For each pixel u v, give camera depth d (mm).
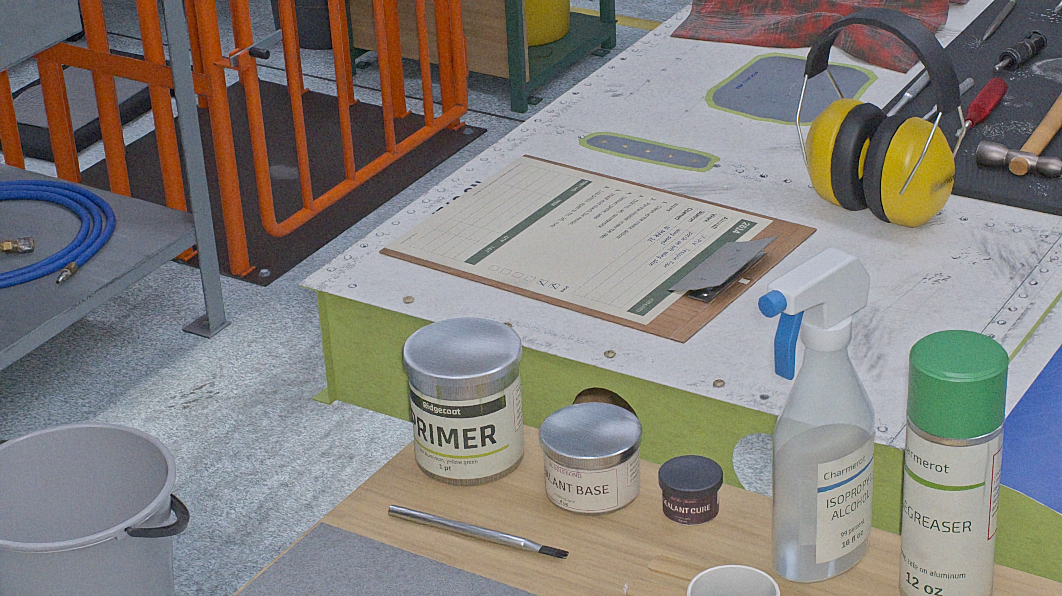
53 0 3011
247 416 3258
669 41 2301
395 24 4096
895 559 1537
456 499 1630
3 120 3797
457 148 4051
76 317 3193
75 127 4141
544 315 1792
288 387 3327
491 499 1628
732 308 1787
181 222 3402
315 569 1557
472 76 4366
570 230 1918
